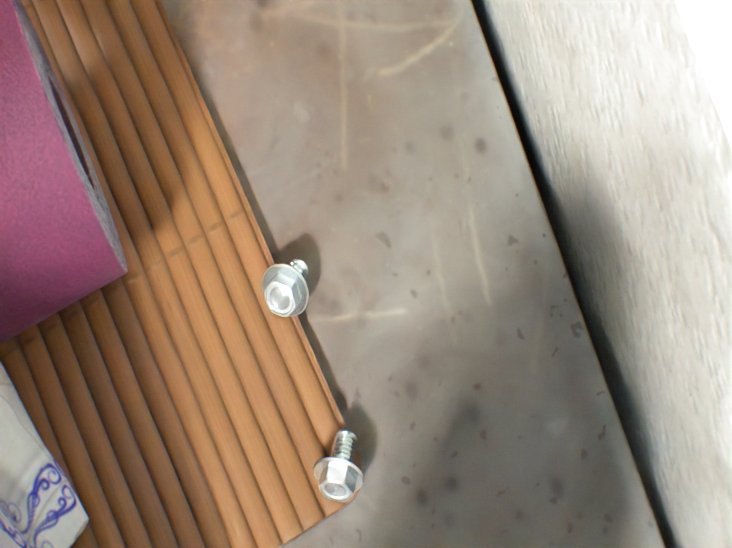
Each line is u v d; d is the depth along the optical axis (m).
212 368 0.355
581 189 0.342
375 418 0.356
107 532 0.347
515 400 0.356
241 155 0.371
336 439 0.345
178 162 0.367
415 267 0.364
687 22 0.235
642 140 0.279
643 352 0.331
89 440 0.352
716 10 0.221
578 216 0.354
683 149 0.256
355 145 0.371
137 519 0.347
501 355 0.359
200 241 0.362
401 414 0.356
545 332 0.360
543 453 0.353
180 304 0.359
